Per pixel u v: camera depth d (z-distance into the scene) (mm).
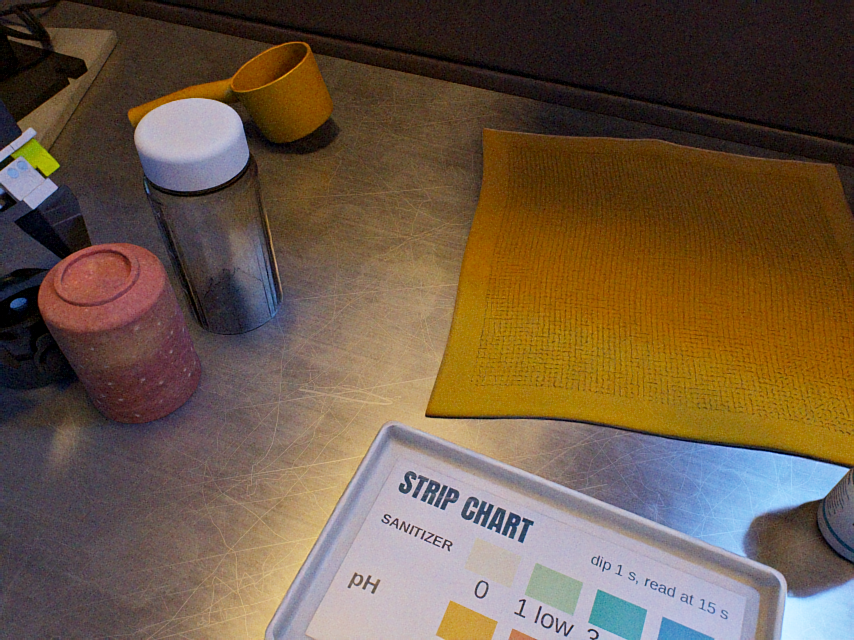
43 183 445
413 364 475
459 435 440
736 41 586
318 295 514
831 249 548
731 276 528
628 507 411
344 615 365
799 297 515
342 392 460
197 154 382
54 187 450
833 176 605
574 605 370
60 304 379
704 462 431
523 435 441
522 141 630
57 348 439
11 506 405
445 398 452
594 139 632
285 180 597
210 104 409
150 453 429
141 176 597
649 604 371
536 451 434
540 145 627
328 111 613
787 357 479
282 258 538
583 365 472
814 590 382
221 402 453
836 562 392
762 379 467
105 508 405
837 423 446
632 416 445
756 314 504
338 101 674
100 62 699
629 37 613
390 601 370
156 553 389
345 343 486
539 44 646
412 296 515
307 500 411
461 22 656
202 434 438
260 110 588
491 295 511
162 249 542
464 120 658
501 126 653
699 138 646
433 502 406
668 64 618
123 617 367
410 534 394
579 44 633
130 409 430
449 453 420
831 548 397
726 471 427
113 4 780
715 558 381
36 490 412
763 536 401
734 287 521
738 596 375
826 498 399
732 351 481
